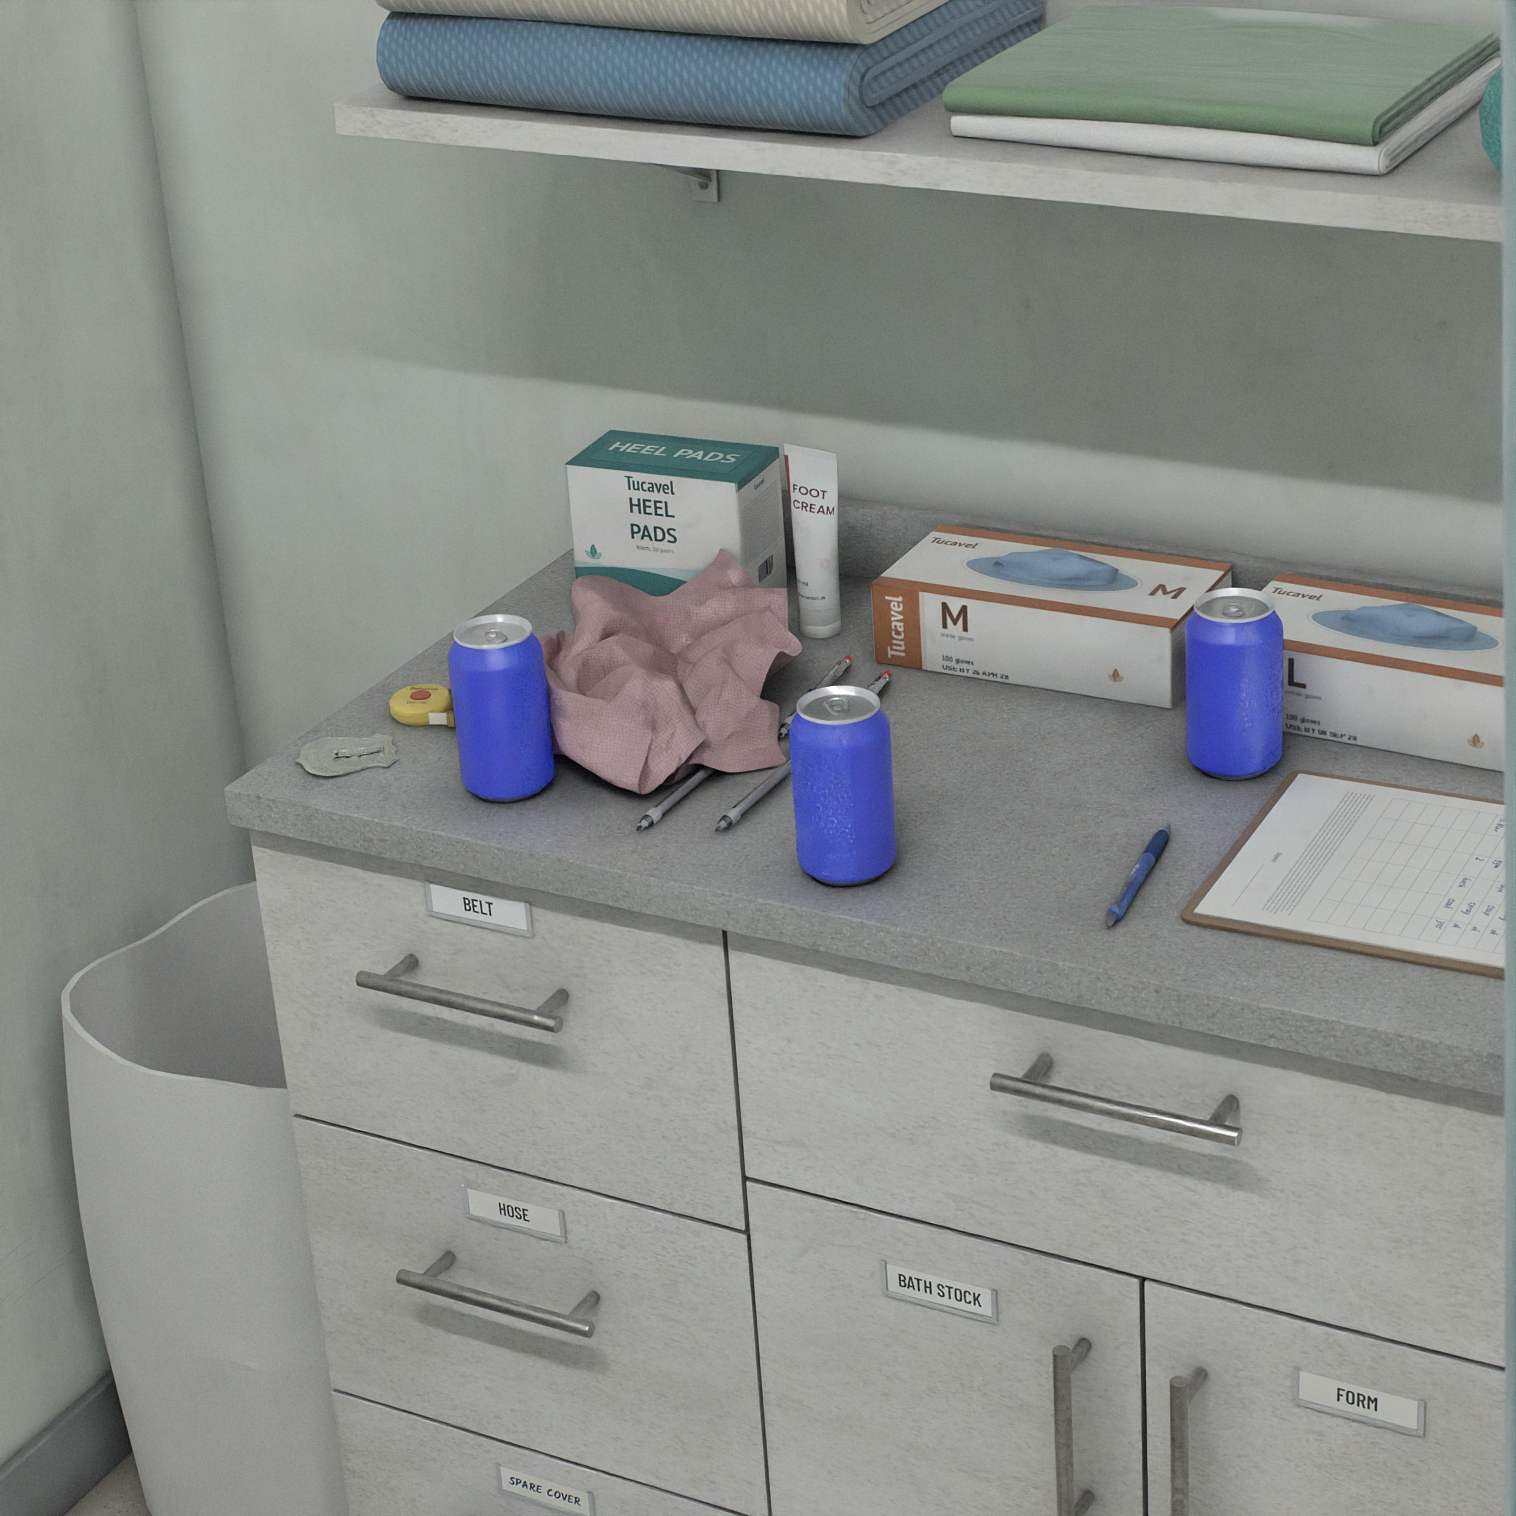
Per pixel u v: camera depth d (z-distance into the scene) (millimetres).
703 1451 2457
